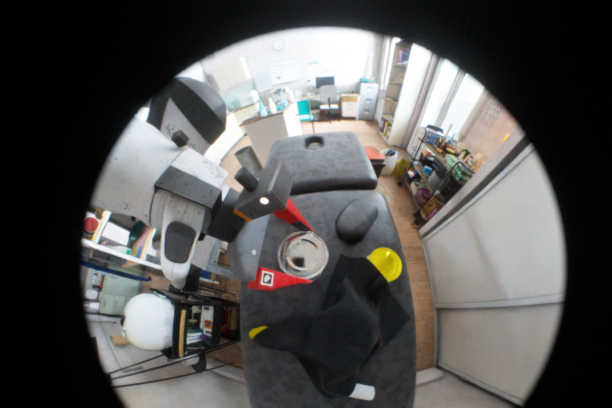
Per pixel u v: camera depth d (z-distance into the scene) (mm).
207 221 91
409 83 613
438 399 456
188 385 500
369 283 348
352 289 326
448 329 808
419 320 980
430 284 1059
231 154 2215
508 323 303
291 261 246
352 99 1713
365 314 270
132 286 1141
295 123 1310
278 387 321
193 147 77
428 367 829
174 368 598
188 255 69
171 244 57
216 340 636
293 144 627
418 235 1210
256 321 389
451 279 806
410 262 1137
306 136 646
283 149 620
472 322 575
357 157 567
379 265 359
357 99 1712
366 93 1555
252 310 401
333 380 256
